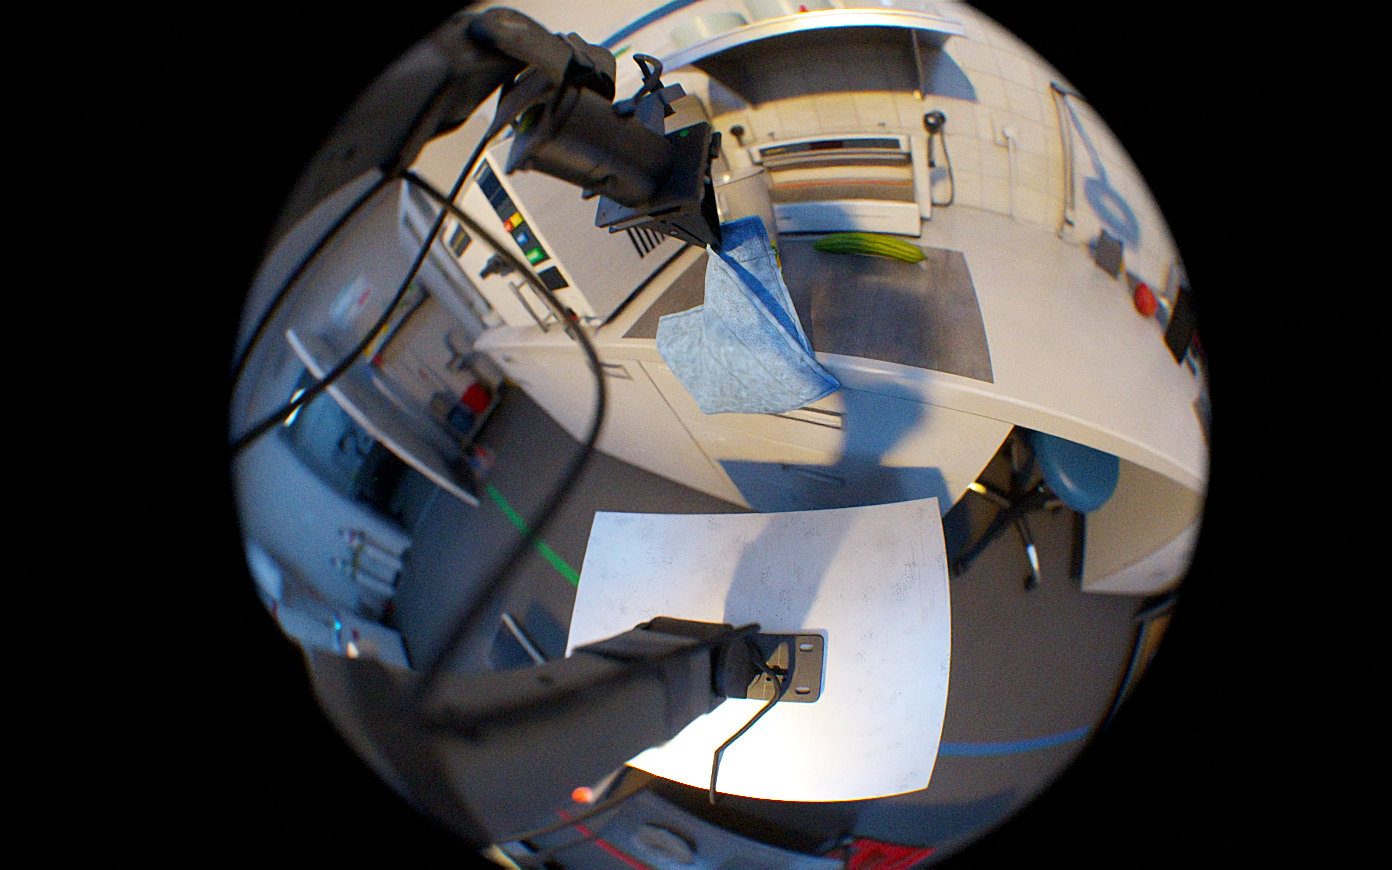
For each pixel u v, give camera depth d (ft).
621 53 1.187
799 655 0.778
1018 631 1.706
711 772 0.570
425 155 1.481
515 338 2.473
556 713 0.196
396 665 2.829
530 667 0.272
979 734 1.131
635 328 1.585
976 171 1.172
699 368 1.300
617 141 0.381
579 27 0.771
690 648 0.410
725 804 1.546
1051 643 1.315
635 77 1.474
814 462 1.864
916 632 0.704
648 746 0.249
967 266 1.065
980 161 1.076
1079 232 0.804
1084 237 0.788
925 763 0.367
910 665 0.644
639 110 0.465
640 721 0.259
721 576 1.057
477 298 4.054
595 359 0.432
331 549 3.252
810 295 1.257
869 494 1.876
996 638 1.820
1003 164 0.947
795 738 0.612
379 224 3.399
